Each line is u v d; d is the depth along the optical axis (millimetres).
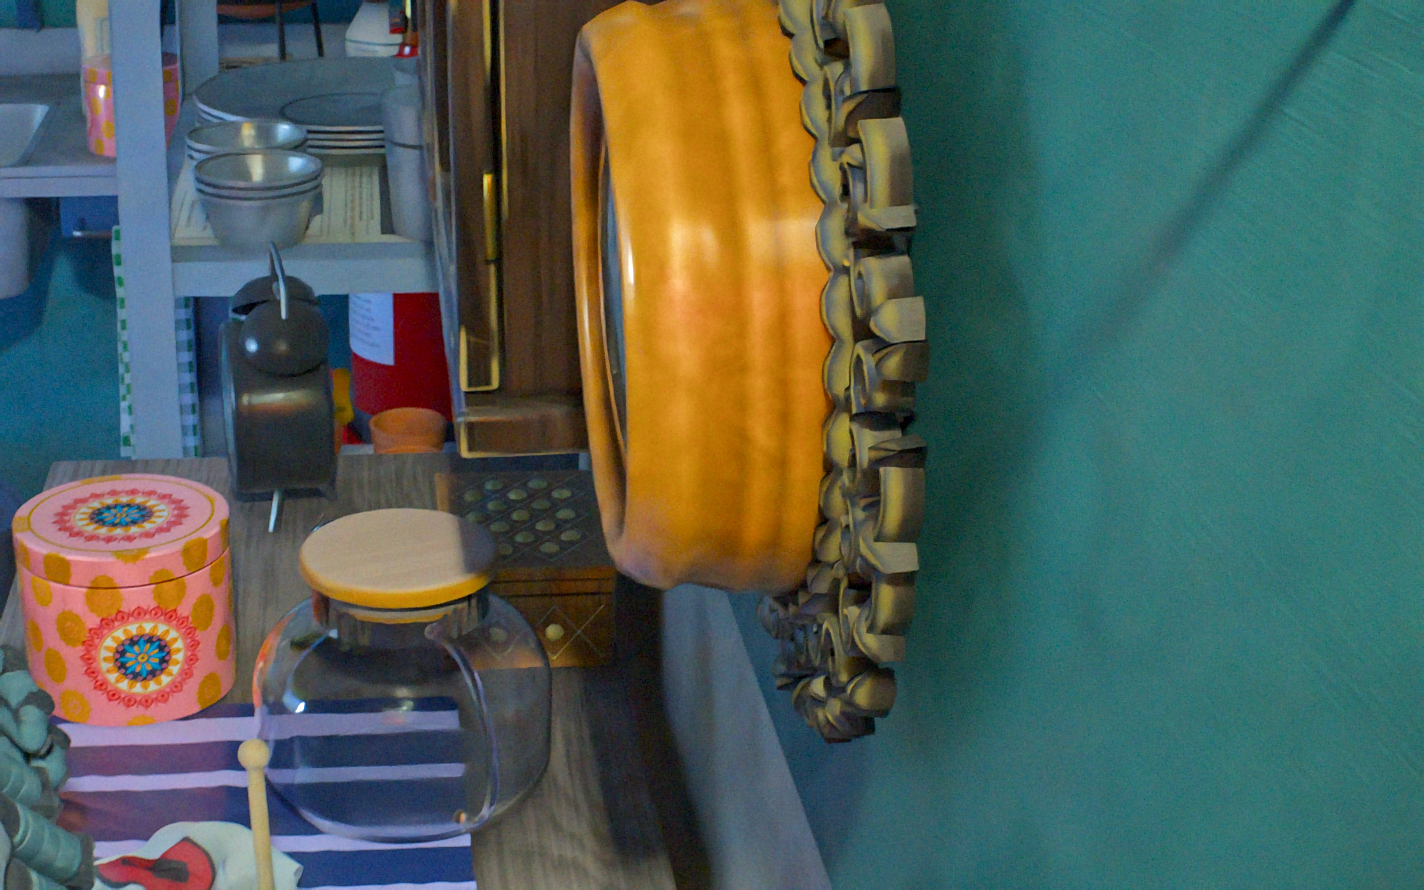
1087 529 404
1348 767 293
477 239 714
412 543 967
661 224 465
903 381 440
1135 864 380
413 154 1396
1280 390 314
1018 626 449
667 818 1122
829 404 470
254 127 1515
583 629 1120
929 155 512
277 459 1245
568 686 1109
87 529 1045
